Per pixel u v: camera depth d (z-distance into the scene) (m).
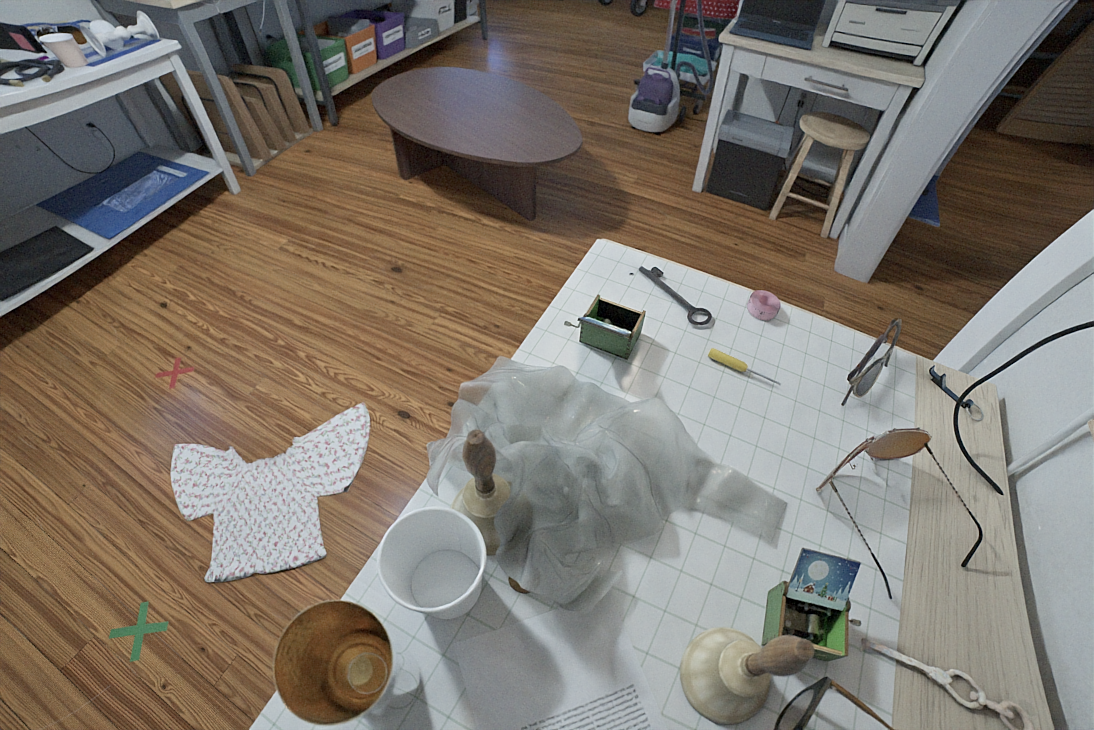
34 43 1.765
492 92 2.155
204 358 1.758
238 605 1.229
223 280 2.023
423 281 1.974
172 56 1.885
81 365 1.751
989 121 2.999
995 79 1.304
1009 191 2.448
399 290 1.946
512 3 4.550
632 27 4.031
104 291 2.016
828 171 2.390
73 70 1.672
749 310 0.665
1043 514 0.469
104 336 1.844
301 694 0.305
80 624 1.189
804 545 0.471
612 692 0.398
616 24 4.080
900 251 2.104
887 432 0.474
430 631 0.433
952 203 2.370
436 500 0.512
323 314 1.878
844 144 1.816
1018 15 1.209
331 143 2.729
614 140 2.663
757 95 2.313
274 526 1.364
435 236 2.147
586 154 2.563
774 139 2.002
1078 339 0.515
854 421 0.558
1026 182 2.505
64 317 1.921
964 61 1.303
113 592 1.239
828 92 1.731
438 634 0.432
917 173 1.561
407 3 3.506
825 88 1.727
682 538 0.483
